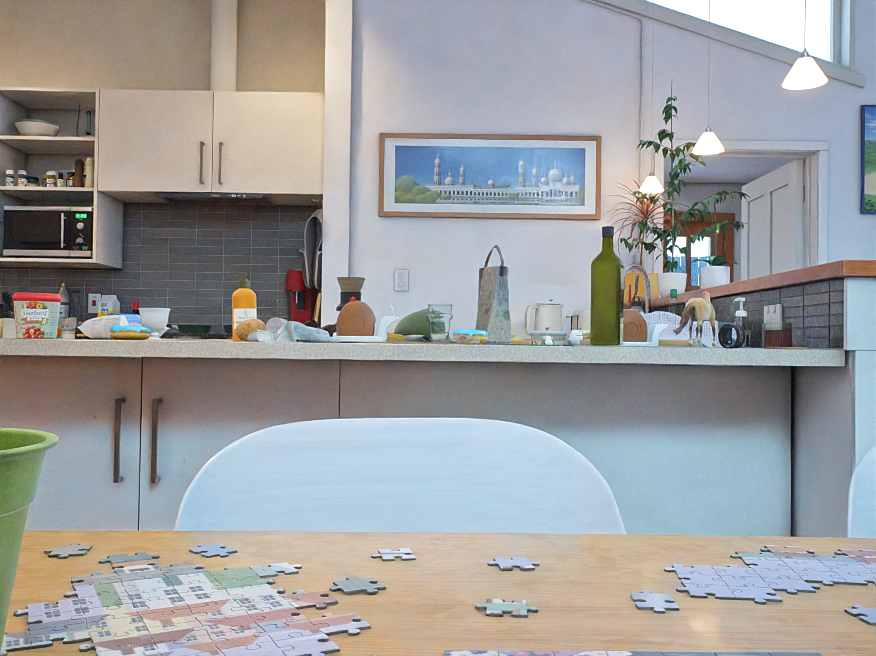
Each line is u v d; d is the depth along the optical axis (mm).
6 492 334
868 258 4571
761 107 4585
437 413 2348
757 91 4587
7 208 4628
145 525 2339
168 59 5038
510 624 461
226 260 5008
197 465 2343
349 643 428
